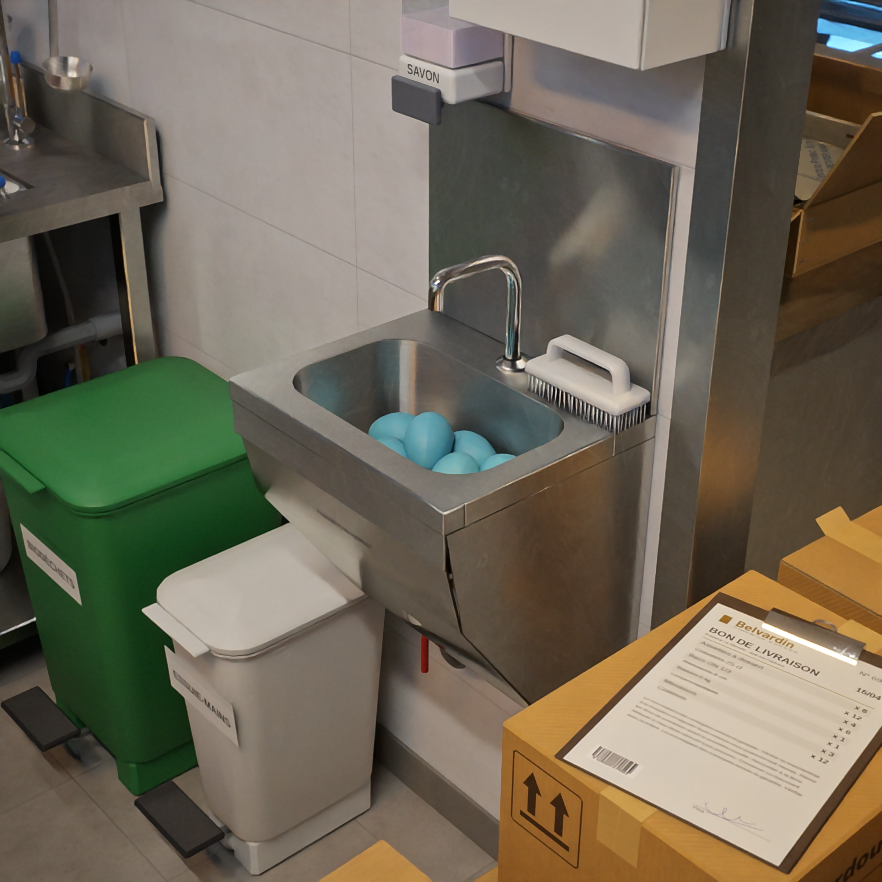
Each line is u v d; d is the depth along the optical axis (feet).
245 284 7.519
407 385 6.097
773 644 4.730
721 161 4.828
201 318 8.009
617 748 4.287
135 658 7.303
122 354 8.950
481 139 5.671
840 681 4.567
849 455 6.847
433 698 7.428
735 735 4.342
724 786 4.151
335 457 5.272
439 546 4.948
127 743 7.597
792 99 4.853
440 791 7.633
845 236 6.775
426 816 7.703
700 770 4.208
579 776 4.207
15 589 8.638
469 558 5.036
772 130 4.845
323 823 7.502
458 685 7.201
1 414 7.400
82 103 8.005
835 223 6.673
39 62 8.503
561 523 5.322
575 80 5.234
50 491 6.865
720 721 4.396
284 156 6.847
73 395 7.526
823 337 6.254
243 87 6.924
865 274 6.649
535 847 4.499
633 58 4.408
